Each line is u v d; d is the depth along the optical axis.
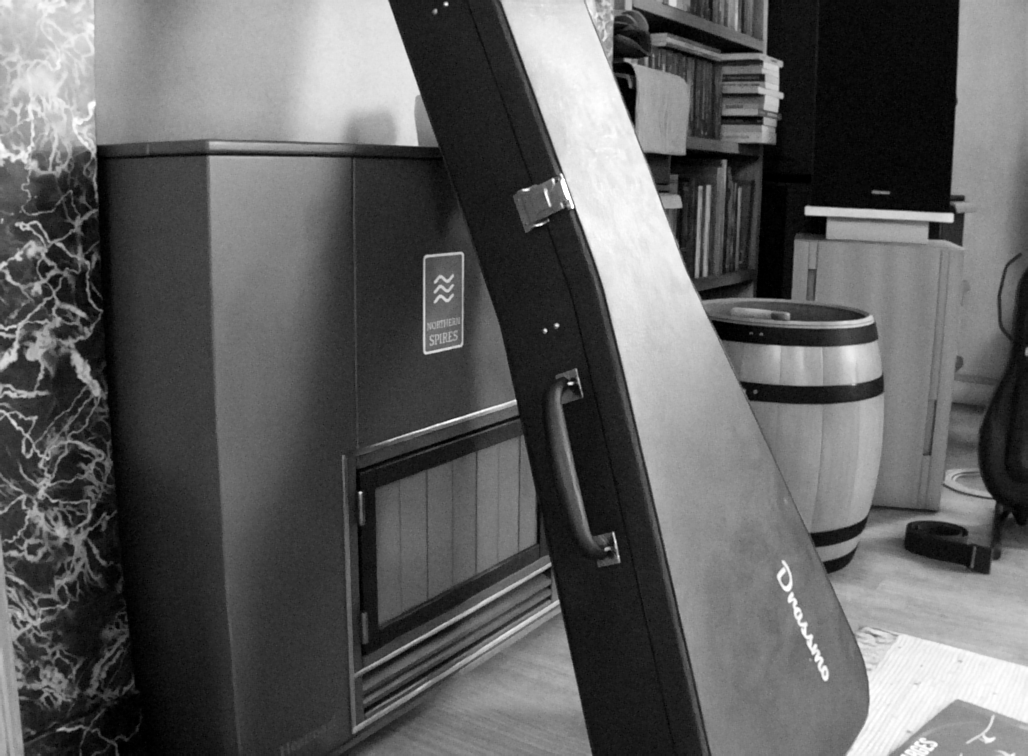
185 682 0.928
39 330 0.827
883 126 1.909
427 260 1.045
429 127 1.226
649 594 0.850
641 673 0.850
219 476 0.846
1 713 0.601
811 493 1.574
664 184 1.849
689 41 2.098
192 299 0.828
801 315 1.835
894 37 1.870
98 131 0.946
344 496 0.980
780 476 1.082
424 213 1.032
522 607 1.300
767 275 2.871
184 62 1.020
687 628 0.837
